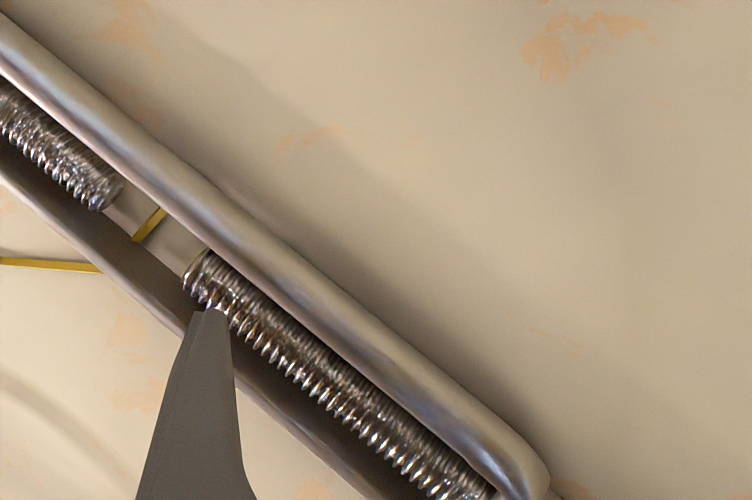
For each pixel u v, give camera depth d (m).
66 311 0.175
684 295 0.105
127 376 0.174
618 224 0.106
